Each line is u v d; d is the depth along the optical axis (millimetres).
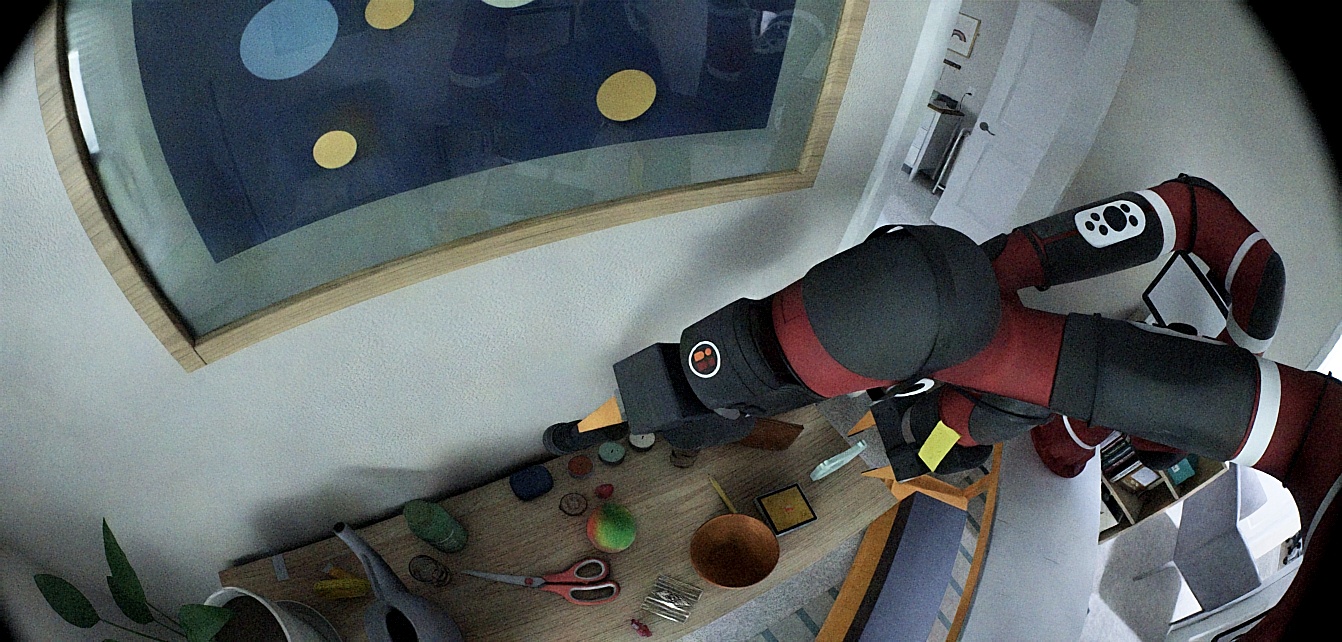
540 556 607
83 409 198
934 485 1396
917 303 213
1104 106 849
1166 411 172
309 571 525
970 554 1351
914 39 380
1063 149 1101
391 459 534
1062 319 262
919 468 478
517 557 602
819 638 1064
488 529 625
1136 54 626
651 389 322
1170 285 471
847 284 238
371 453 504
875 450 1656
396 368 426
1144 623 948
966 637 520
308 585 508
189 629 194
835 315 241
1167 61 514
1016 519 667
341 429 445
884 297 222
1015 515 673
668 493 692
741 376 263
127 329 207
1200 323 392
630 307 542
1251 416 104
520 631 527
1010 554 619
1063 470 728
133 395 241
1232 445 119
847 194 573
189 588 484
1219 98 380
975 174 2412
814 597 1272
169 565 411
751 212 511
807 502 680
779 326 272
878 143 513
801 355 263
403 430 504
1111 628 998
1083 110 937
